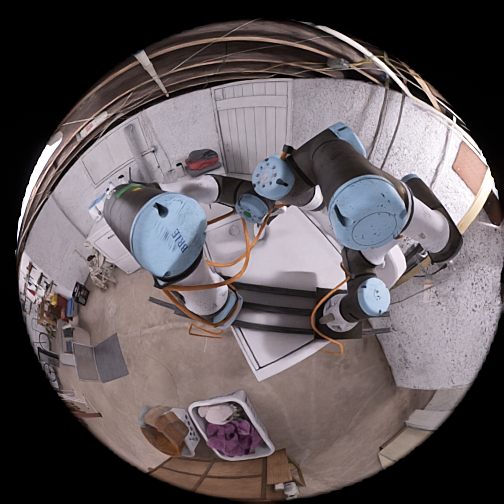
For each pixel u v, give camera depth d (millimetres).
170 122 1121
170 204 90
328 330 419
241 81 809
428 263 411
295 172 175
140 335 1262
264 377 375
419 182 141
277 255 598
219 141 1675
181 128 1274
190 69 313
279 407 932
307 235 647
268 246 622
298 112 1003
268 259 590
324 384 1025
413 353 674
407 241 694
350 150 98
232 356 1220
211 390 1025
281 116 1164
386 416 591
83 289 1401
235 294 304
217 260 595
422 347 587
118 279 1641
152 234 85
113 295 1503
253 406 946
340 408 843
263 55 236
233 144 1690
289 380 1083
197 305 240
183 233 113
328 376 1066
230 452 366
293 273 556
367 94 345
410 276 538
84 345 830
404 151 430
